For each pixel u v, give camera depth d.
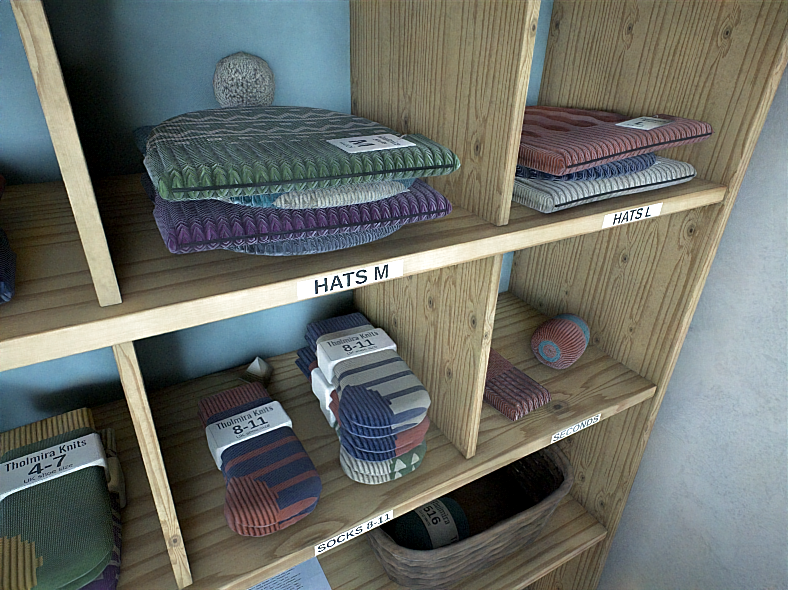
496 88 0.416
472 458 0.590
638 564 0.882
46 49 0.250
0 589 0.385
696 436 0.733
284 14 0.563
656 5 0.607
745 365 0.652
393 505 0.531
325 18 0.586
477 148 0.453
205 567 0.468
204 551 0.482
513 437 0.621
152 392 0.673
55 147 0.269
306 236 0.372
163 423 0.625
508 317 0.864
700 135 0.539
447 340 0.567
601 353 0.780
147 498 0.531
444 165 0.393
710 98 0.577
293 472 0.524
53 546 0.414
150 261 0.371
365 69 0.592
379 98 0.579
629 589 0.913
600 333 0.783
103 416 0.633
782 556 0.668
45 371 0.601
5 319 0.300
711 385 0.697
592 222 0.490
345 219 0.378
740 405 0.669
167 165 0.316
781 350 0.613
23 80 0.480
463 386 0.559
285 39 0.574
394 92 0.549
